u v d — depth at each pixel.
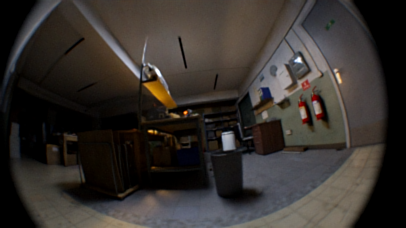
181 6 1.392
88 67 2.145
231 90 5.142
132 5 1.150
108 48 1.560
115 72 2.751
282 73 1.793
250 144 4.267
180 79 3.838
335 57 0.610
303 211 0.301
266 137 2.206
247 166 1.688
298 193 0.493
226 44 2.419
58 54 1.213
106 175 0.902
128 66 2.245
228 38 2.225
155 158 1.474
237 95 5.065
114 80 3.104
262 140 2.200
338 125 0.743
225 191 0.838
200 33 2.059
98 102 4.245
